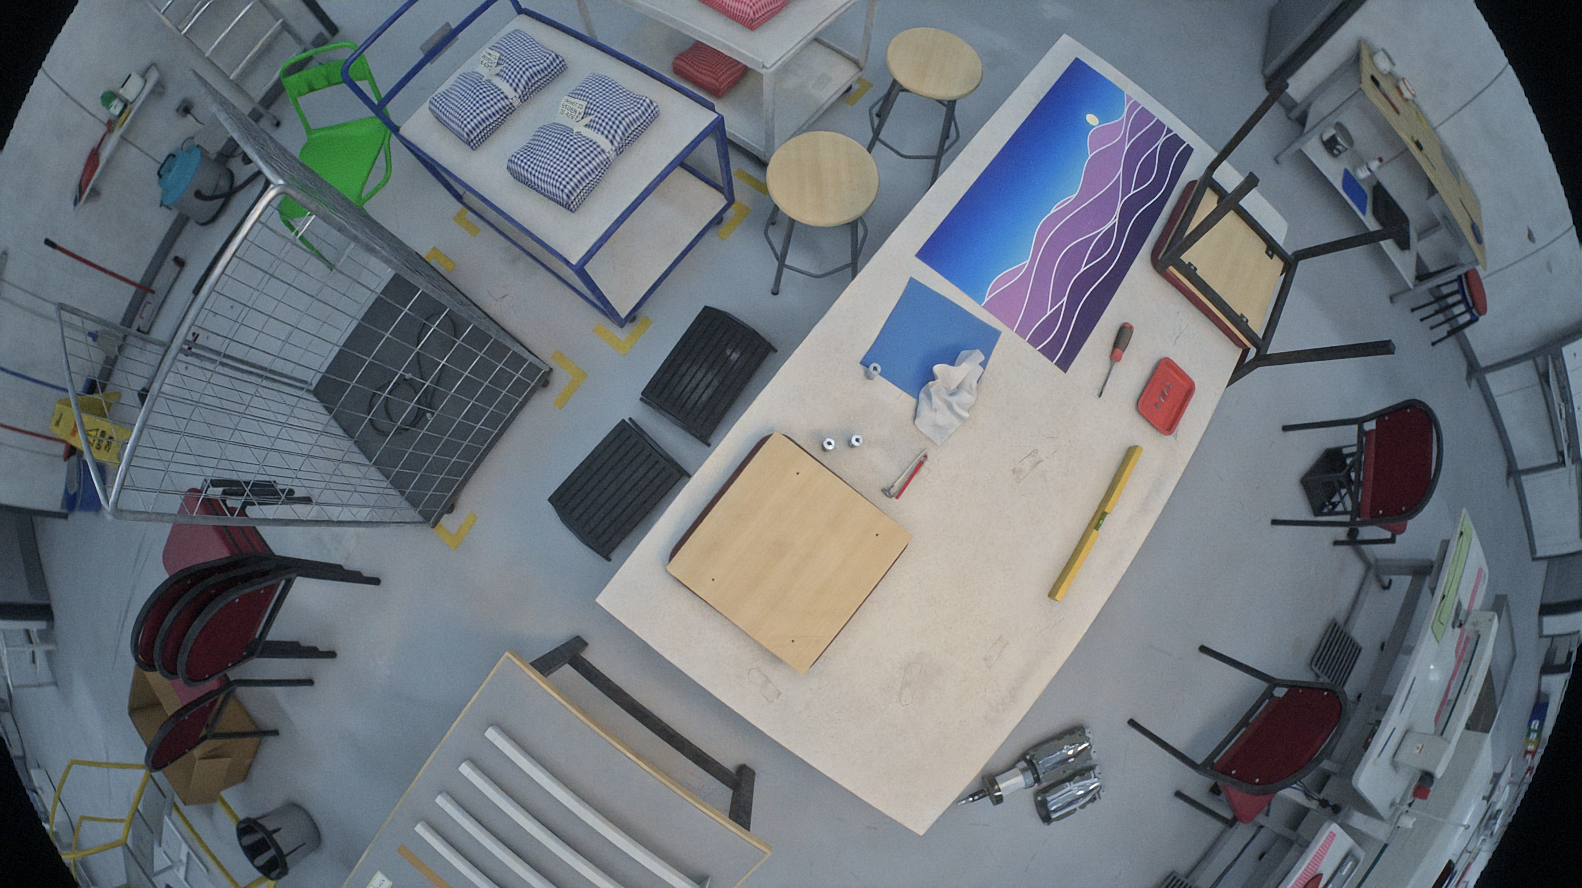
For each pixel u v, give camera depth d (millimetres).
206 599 1204
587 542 1984
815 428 1295
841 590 1200
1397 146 1782
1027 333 1317
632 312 1998
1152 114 1400
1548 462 1511
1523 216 1007
